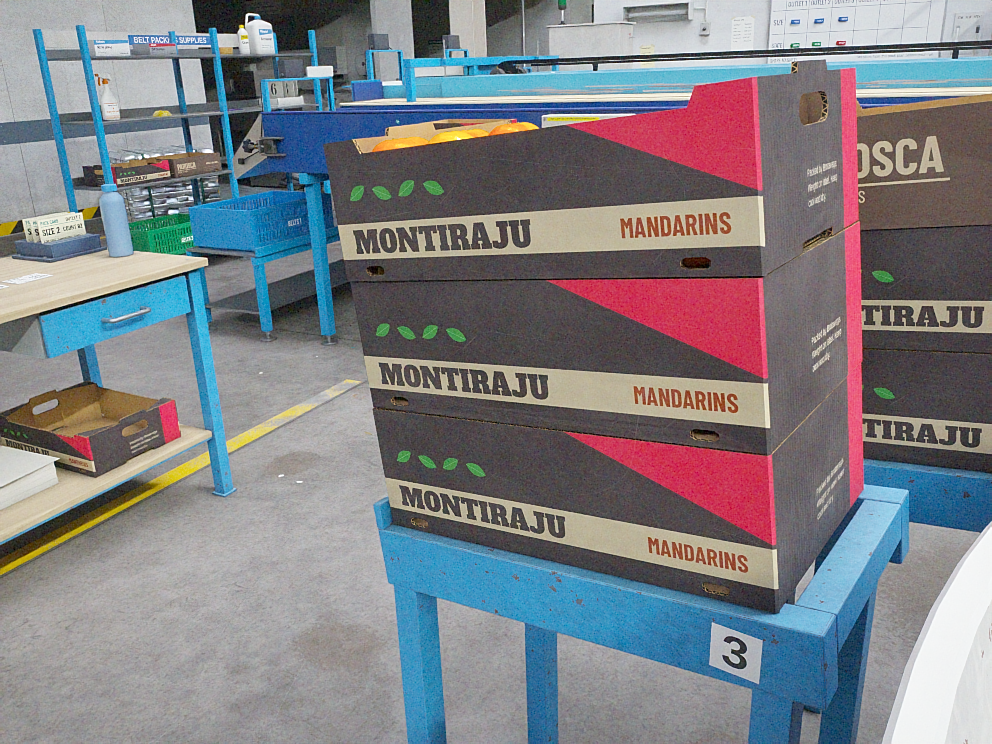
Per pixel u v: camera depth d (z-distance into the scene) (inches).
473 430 37.87
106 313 85.90
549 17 582.79
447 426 38.79
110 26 277.55
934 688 17.12
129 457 93.91
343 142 37.22
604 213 30.68
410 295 37.83
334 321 160.33
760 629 31.25
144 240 208.99
